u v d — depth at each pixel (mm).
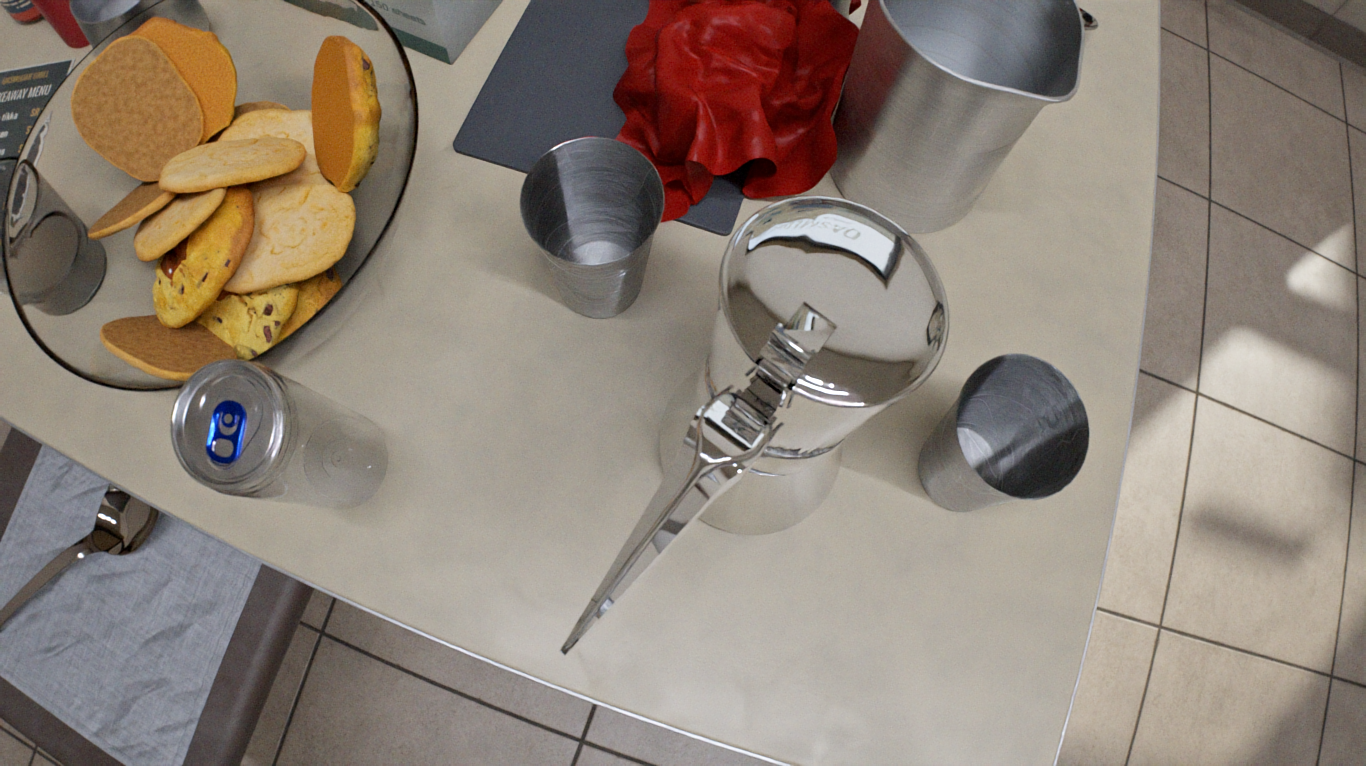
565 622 470
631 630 469
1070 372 525
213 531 478
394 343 519
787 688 461
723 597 476
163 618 722
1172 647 1181
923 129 447
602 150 461
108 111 430
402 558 478
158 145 455
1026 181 570
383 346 519
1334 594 1205
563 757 1124
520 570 478
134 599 726
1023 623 473
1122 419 516
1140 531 1242
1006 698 459
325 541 479
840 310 343
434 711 1138
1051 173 573
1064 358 528
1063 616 475
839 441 388
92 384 504
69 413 497
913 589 480
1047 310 538
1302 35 1603
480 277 535
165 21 432
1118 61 612
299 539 479
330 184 491
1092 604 477
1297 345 1356
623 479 497
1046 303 540
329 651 1158
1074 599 478
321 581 472
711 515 473
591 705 1149
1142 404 1311
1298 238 1432
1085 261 551
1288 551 1230
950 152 457
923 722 455
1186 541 1237
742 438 321
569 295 496
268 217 461
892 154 482
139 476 486
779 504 452
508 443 502
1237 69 1564
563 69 582
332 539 480
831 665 465
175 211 432
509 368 516
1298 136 1516
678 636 469
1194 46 1575
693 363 520
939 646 469
